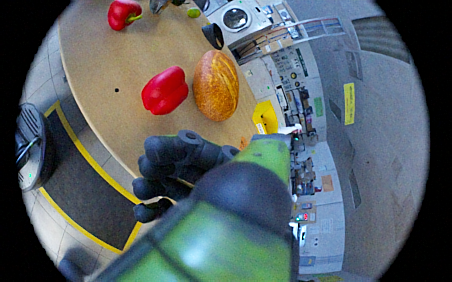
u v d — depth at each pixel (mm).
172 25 241
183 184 74
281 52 3226
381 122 663
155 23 187
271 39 1430
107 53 103
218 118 295
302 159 5079
